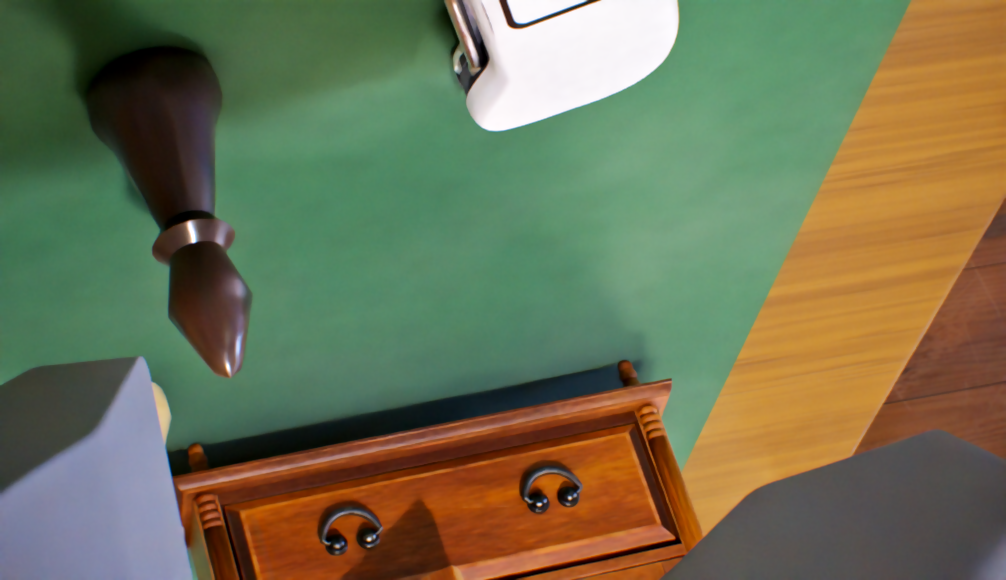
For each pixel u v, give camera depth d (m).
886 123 0.596
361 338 0.609
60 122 0.501
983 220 0.652
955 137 0.611
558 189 0.577
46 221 0.528
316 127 0.528
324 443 0.649
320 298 0.587
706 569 0.209
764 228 0.620
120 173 0.522
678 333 0.654
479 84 0.507
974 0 0.561
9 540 0.234
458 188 0.564
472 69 0.507
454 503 0.627
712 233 0.615
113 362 0.267
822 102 0.578
